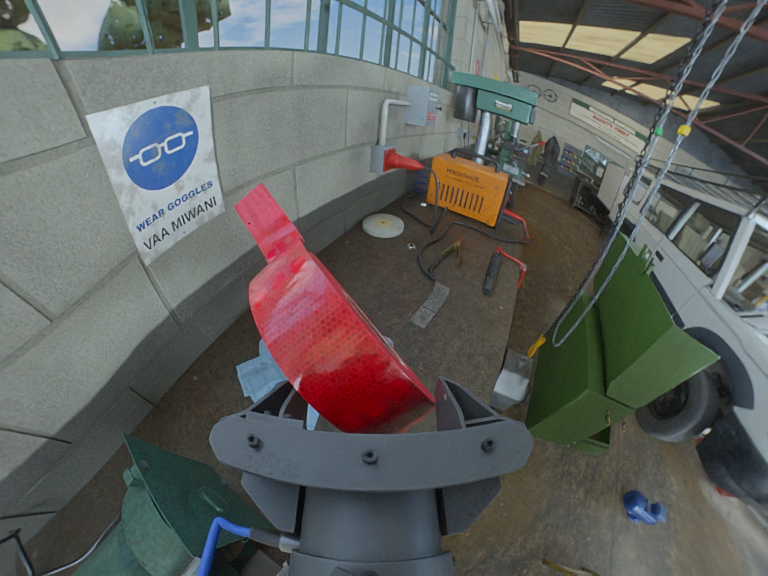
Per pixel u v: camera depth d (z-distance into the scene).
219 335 0.492
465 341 0.542
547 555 0.479
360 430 0.116
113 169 0.141
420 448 0.063
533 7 0.985
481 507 0.061
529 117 0.866
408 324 0.569
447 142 1.381
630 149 2.877
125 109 0.114
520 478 0.903
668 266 1.095
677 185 0.986
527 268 2.339
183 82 0.163
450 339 0.545
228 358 0.455
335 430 0.382
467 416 0.122
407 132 0.880
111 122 0.107
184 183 0.275
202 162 0.288
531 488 0.837
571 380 0.893
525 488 0.846
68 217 0.105
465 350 0.524
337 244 0.780
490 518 0.744
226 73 0.214
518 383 1.046
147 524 0.063
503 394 1.067
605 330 0.812
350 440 0.066
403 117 0.795
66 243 0.111
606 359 0.743
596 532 0.481
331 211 0.712
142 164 0.182
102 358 0.192
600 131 3.219
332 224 0.747
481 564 0.531
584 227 3.818
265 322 0.119
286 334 0.114
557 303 1.979
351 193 0.760
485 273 0.731
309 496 0.064
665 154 2.204
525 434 0.062
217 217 0.379
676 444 0.671
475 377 0.475
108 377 0.203
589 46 1.263
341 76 0.437
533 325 1.762
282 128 0.405
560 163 4.566
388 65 0.657
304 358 0.110
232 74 0.225
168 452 0.162
